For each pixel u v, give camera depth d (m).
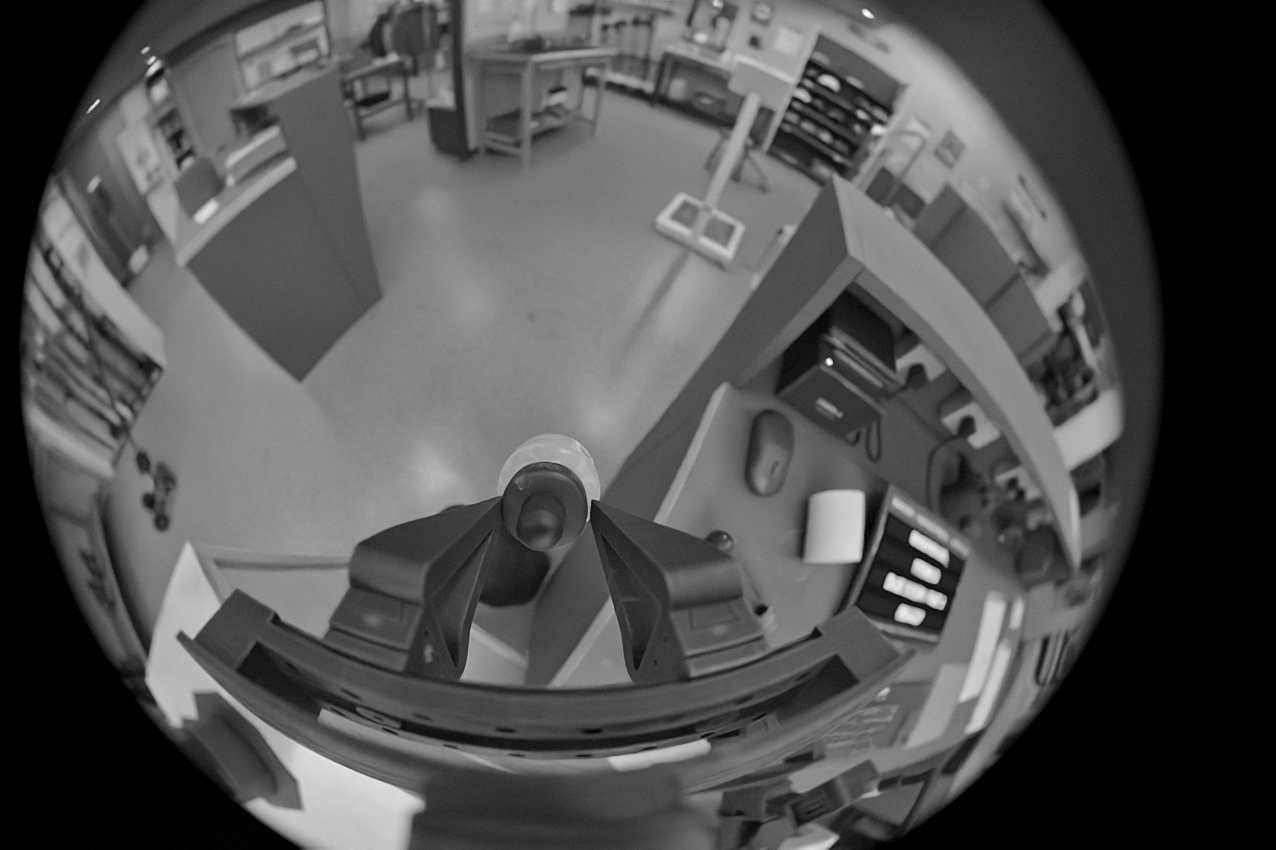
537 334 1.444
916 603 0.225
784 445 0.333
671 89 3.410
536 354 1.391
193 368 0.978
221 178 0.605
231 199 0.524
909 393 0.429
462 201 1.898
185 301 1.165
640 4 2.692
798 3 1.752
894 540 0.273
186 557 0.126
